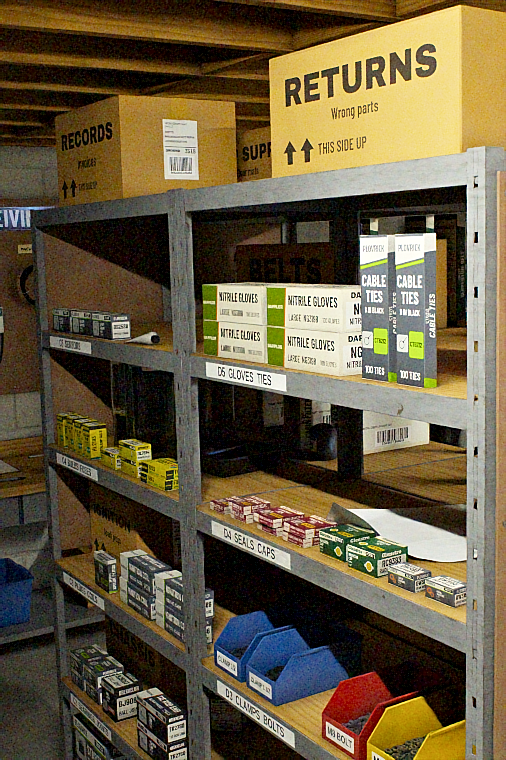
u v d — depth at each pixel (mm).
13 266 4606
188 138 2571
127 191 2493
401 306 1580
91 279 3023
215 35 2416
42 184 4664
